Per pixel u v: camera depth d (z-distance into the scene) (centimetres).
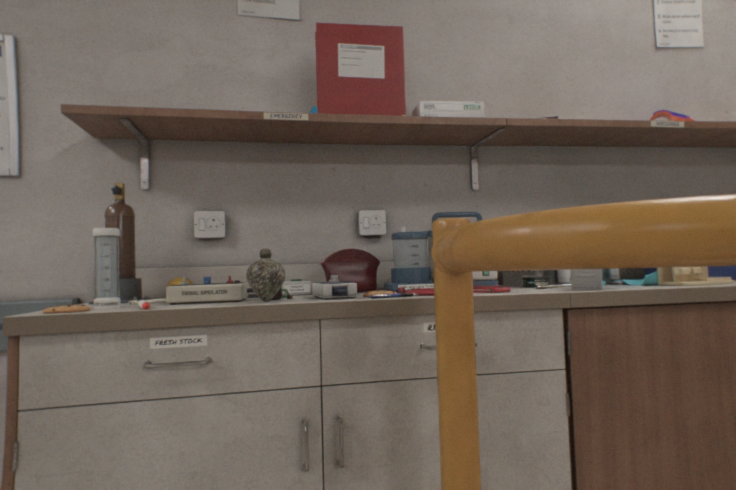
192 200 177.8
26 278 167.4
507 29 202.6
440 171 195.0
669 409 142.7
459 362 103.8
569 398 138.8
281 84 185.2
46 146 170.1
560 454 136.2
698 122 183.4
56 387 114.7
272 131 168.2
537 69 204.2
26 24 170.8
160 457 118.0
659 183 212.2
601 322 140.0
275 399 123.2
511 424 134.0
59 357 115.0
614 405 139.7
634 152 210.7
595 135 188.1
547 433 135.7
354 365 127.0
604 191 207.5
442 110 171.5
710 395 145.2
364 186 189.3
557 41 206.4
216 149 180.0
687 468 142.8
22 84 169.7
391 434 128.0
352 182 188.5
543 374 136.3
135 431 117.2
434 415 130.3
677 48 216.4
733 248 56.7
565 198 204.2
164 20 178.7
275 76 184.9
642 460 140.5
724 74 219.9
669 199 60.6
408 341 129.9
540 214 68.6
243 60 183.1
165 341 119.1
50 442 114.0
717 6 220.4
